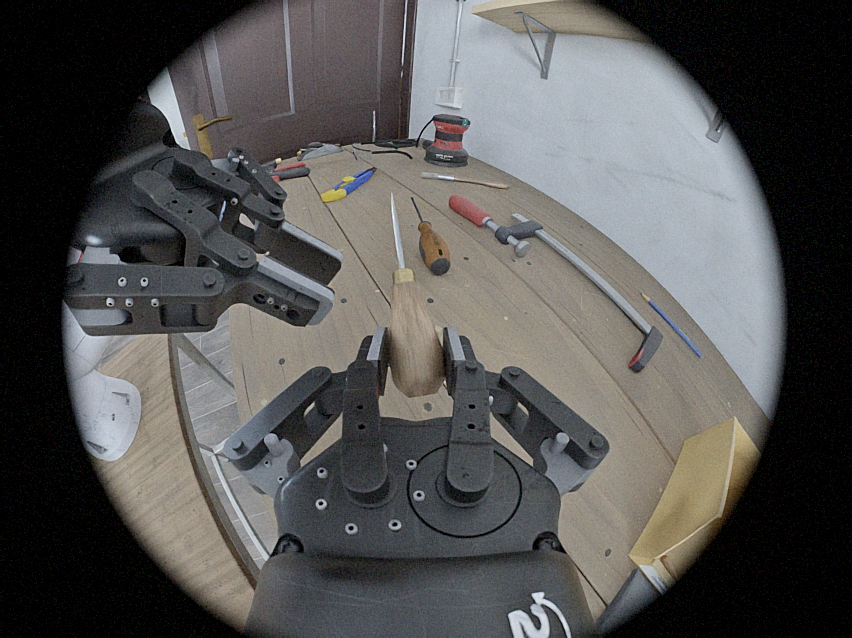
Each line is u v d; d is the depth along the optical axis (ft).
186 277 0.182
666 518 0.346
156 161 0.177
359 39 1.802
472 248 1.137
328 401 0.334
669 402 0.667
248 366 0.681
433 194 1.508
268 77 1.592
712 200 0.710
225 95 1.420
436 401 0.677
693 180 0.769
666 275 1.208
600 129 1.163
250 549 1.719
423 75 2.287
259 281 0.275
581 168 1.485
